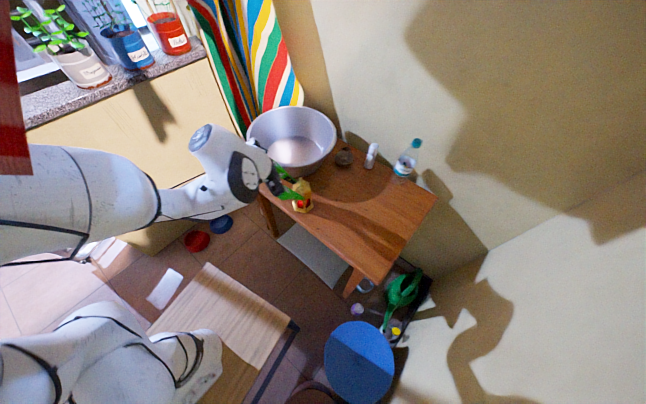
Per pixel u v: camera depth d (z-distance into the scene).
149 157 1.141
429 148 0.827
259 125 0.940
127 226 0.264
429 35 0.606
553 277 0.539
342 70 0.853
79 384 0.344
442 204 0.959
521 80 0.545
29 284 1.410
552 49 0.481
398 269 1.536
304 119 1.006
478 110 0.645
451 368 0.659
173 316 0.737
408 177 0.986
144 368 0.372
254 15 0.786
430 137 0.796
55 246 0.215
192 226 1.656
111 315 0.406
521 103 0.573
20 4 2.578
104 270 1.469
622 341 0.335
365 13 0.673
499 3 0.488
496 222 0.845
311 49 0.882
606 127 0.504
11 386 0.235
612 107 0.479
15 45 2.126
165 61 0.967
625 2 0.393
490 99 0.610
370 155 0.907
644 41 0.405
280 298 1.414
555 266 0.557
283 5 0.837
